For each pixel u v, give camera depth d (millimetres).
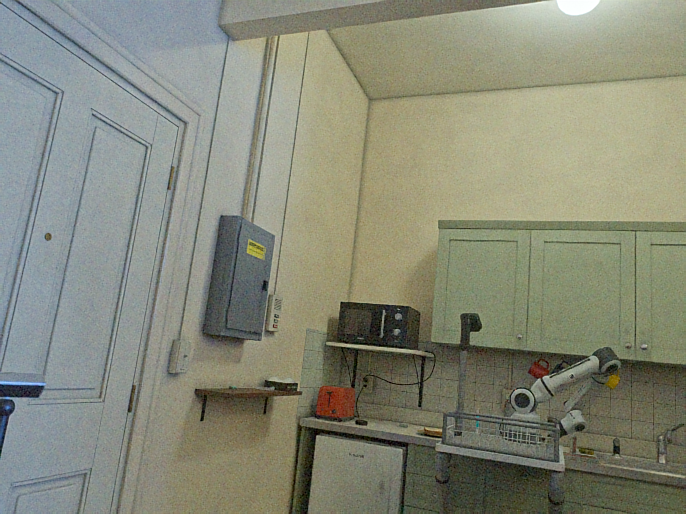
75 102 1595
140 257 1867
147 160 1889
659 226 2923
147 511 1938
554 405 3207
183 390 2109
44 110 1514
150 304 1921
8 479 1431
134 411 1860
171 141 2000
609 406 3108
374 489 2853
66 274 1592
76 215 1625
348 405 3215
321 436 3019
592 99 3528
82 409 1653
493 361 3380
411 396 3507
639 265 2928
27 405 1478
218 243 2281
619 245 2992
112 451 1772
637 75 3413
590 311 2969
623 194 3335
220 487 2371
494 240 3230
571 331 2980
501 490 2667
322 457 2987
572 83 3583
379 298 3730
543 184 3516
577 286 3020
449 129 3827
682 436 2956
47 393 1550
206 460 2266
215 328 2196
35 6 1449
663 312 2847
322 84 3274
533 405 2530
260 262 2442
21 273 1452
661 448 2796
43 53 1491
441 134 3840
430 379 3489
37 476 1513
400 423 3210
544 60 3363
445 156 3793
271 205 2725
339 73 3525
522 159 3600
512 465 2674
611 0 2784
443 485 2141
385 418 3513
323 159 3322
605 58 3275
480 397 3360
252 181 2480
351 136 3767
